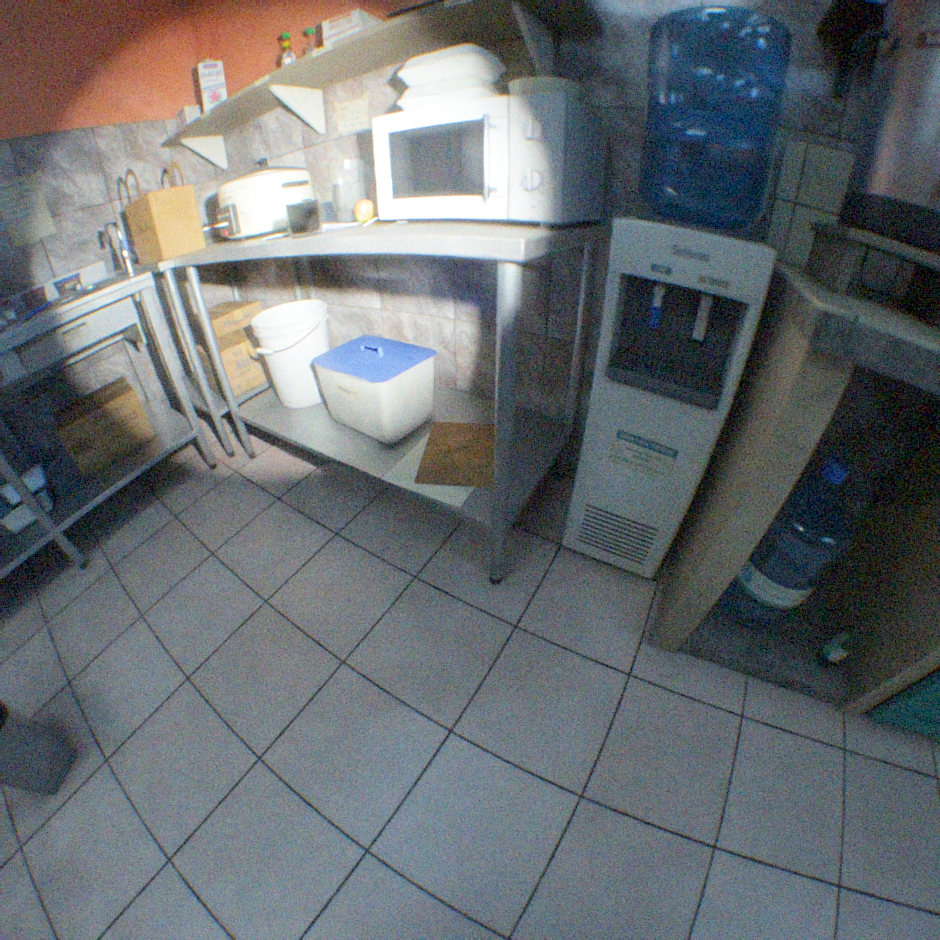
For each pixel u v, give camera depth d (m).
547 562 1.174
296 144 1.230
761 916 0.392
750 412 0.671
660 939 0.404
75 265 1.155
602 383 0.838
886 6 0.221
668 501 0.907
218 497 1.417
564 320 1.176
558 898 0.493
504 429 0.779
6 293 0.940
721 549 0.665
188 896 0.440
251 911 0.444
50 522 0.946
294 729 0.772
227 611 1.020
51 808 0.493
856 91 0.425
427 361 1.207
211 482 1.490
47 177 0.899
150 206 0.937
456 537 1.263
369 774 0.704
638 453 0.883
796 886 0.415
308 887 0.500
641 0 0.527
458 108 0.600
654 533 0.983
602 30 0.613
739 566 0.660
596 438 0.925
